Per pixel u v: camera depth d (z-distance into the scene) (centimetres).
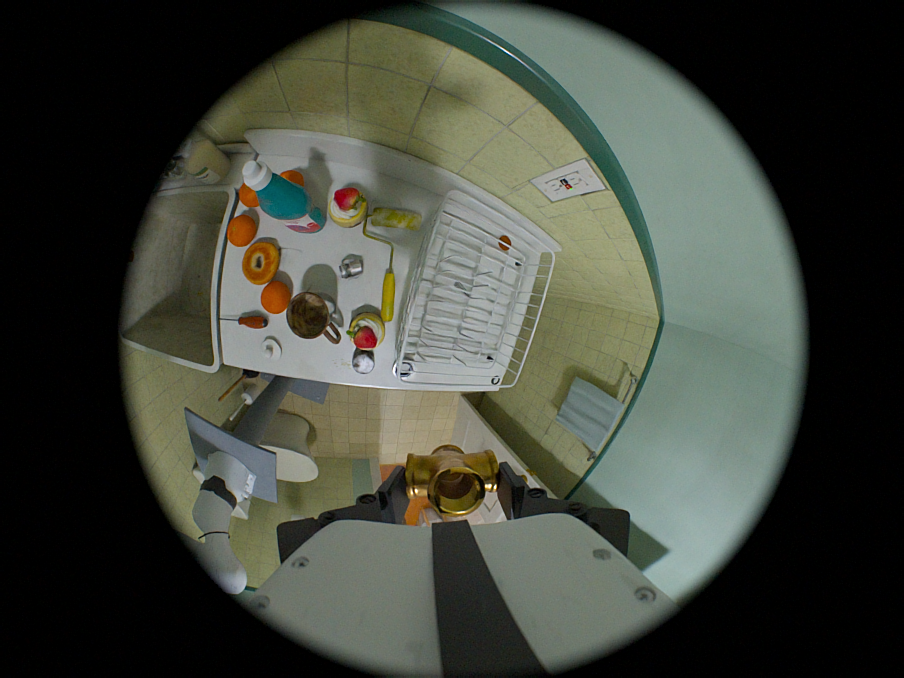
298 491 79.4
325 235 26.9
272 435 71.6
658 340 62.4
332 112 10.1
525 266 50.7
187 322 20.0
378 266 34.0
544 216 34.1
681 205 11.3
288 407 98.4
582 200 23.6
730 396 26.0
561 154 15.7
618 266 40.3
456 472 8.8
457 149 20.4
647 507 43.3
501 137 16.1
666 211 14.4
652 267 30.1
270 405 51.0
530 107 9.9
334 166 21.9
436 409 160.7
